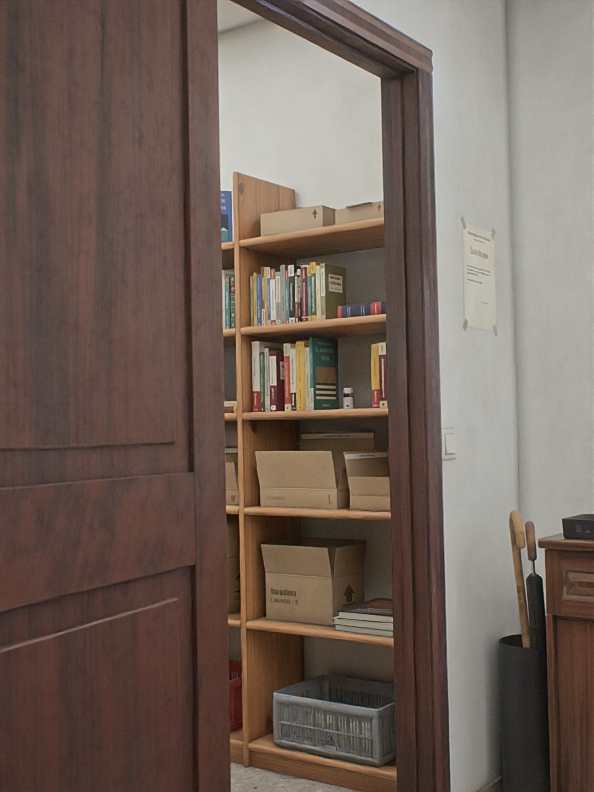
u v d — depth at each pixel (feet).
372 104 11.415
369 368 11.370
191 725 5.805
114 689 5.132
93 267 5.096
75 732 4.845
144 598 5.430
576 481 9.963
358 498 10.261
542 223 10.219
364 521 11.369
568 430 10.020
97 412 5.085
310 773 10.434
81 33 5.074
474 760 9.271
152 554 5.455
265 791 10.134
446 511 9.017
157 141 5.661
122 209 5.338
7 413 4.499
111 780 5.084
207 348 6.046
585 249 9.955
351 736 10.384
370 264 11.389
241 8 11.999
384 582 11.204
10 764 4.440
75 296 4.959
